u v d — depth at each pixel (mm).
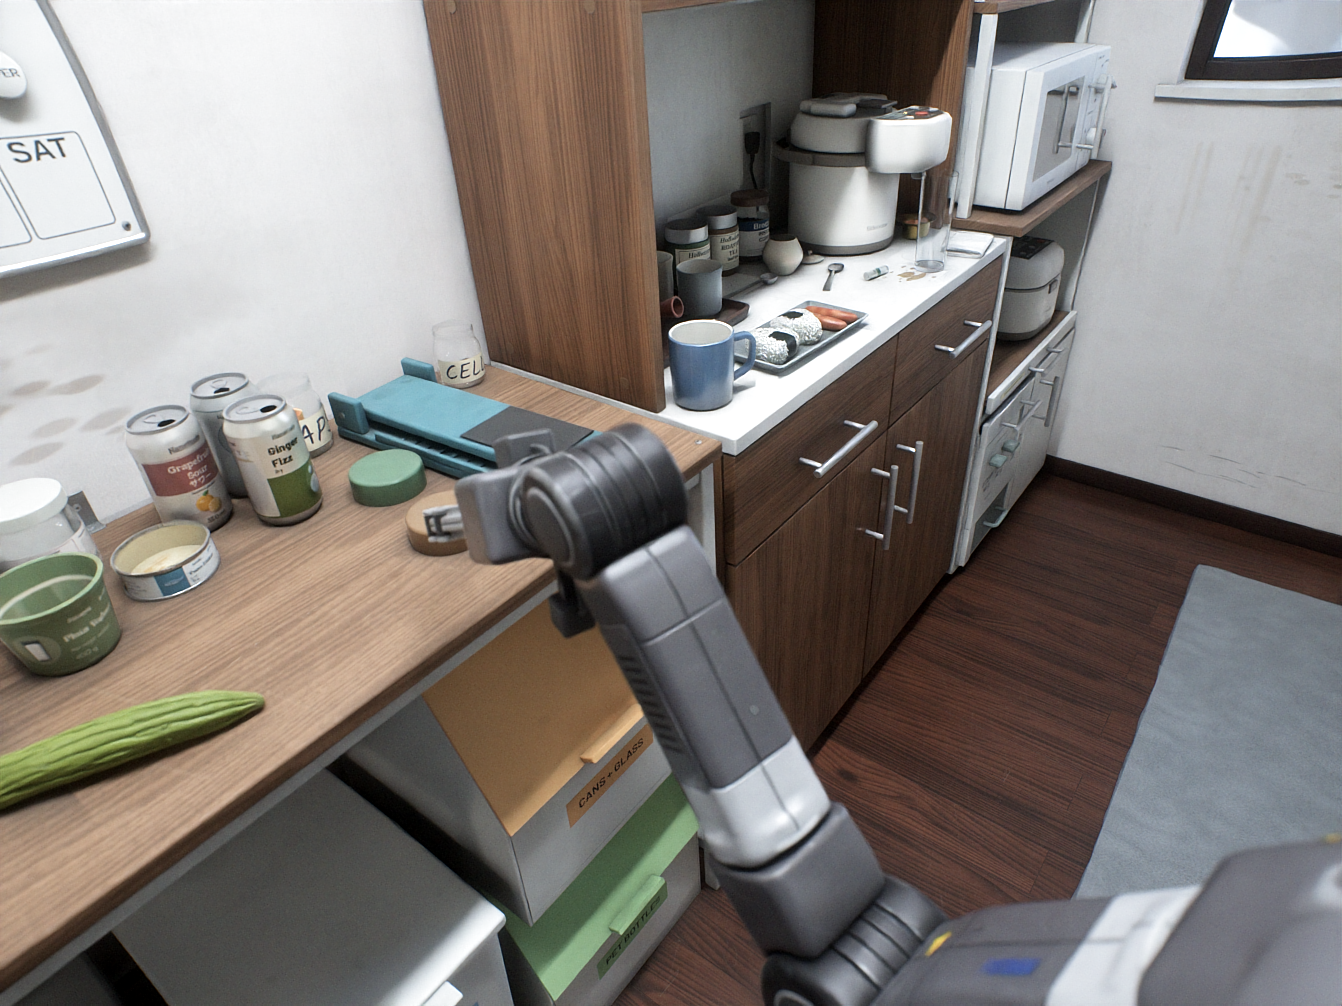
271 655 695
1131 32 1852
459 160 1062
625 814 1128
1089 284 2158
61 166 751
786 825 444
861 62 1573
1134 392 2217
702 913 1405
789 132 1535
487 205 1070
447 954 906
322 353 1023
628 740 1072
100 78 762
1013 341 2045
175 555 812
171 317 872
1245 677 1776
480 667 921
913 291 1377
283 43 874
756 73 1496
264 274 936
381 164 1007
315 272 983
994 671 1829
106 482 871
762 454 1072
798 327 1193
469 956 910
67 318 797
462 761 893
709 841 464
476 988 953
